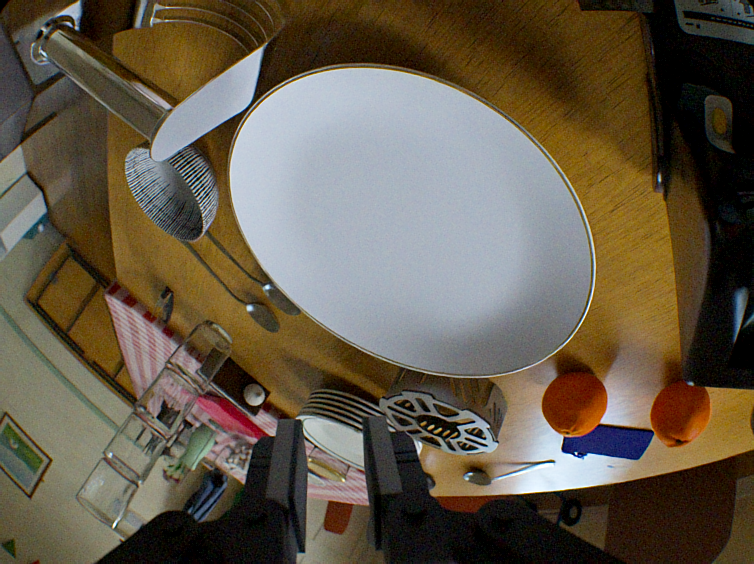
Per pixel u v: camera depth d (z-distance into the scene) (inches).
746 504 50.82
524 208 9.24
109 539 94.52
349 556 133.85
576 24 6.00
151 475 111.81
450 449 17.84
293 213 12.95
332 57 8.81
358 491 39.36
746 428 10.75
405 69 7.27
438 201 10.35
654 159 6.46
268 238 13.80
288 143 10.74
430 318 13.86
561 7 5.88
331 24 8.13
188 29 9.45
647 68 5.68
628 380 12.21
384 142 9.70
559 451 17.53
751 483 52.69
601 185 8.28
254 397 26.16
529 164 7.96
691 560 21.21
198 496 111.49
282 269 14.60
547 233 9.28
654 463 15.04
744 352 3.95
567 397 12.11
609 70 6.35
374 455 4.06
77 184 86.04
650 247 8.66
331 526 82.95
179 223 14.86
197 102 6.13
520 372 14.46
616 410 13.60
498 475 22.46
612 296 10.27
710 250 3.08
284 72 9.62
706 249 3.17
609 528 31.83
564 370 13.32
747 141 3.67
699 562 20.27
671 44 4.40
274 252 14.18
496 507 3.12
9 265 107.93
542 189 8.31
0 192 92.32
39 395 100.91
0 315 100.80
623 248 9.09
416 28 7.52
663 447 13.92
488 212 9.90
